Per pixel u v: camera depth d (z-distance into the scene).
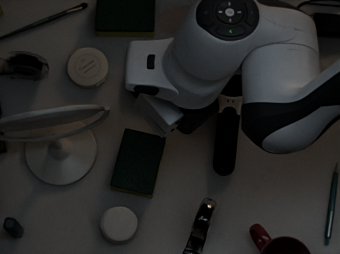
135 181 1.416
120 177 1.417
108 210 1.404
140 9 1.495
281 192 1.441
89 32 1.521
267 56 1.032
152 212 1.435
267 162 1.455
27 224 1.432
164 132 1.171
